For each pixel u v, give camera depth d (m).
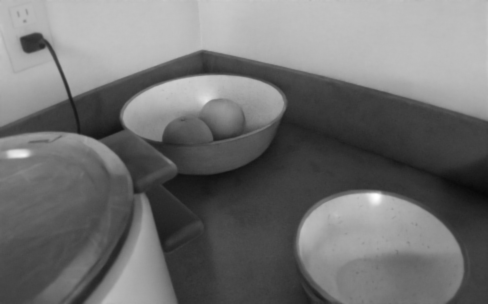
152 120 0.568
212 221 0.426
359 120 0.529
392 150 0.511
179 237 0.247
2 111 0.458
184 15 0.657
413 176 0.481
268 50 0.611
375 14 0.456
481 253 0.352
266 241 0.394
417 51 0.440
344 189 0.466
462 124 0.421
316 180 0.486
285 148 0.561
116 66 0.584
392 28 0.449
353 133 0.546
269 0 0.561
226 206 0.449
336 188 0.469
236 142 0.417
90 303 0.148
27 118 0.478
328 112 0.561
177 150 0.413
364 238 0.348
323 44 0.533
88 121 0.556
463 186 0.454
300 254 0.284
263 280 0.348
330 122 0.567
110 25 0.547
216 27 0.669
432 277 0.292
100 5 0.521
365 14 0.466
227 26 0.649
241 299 0.330
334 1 0.488
